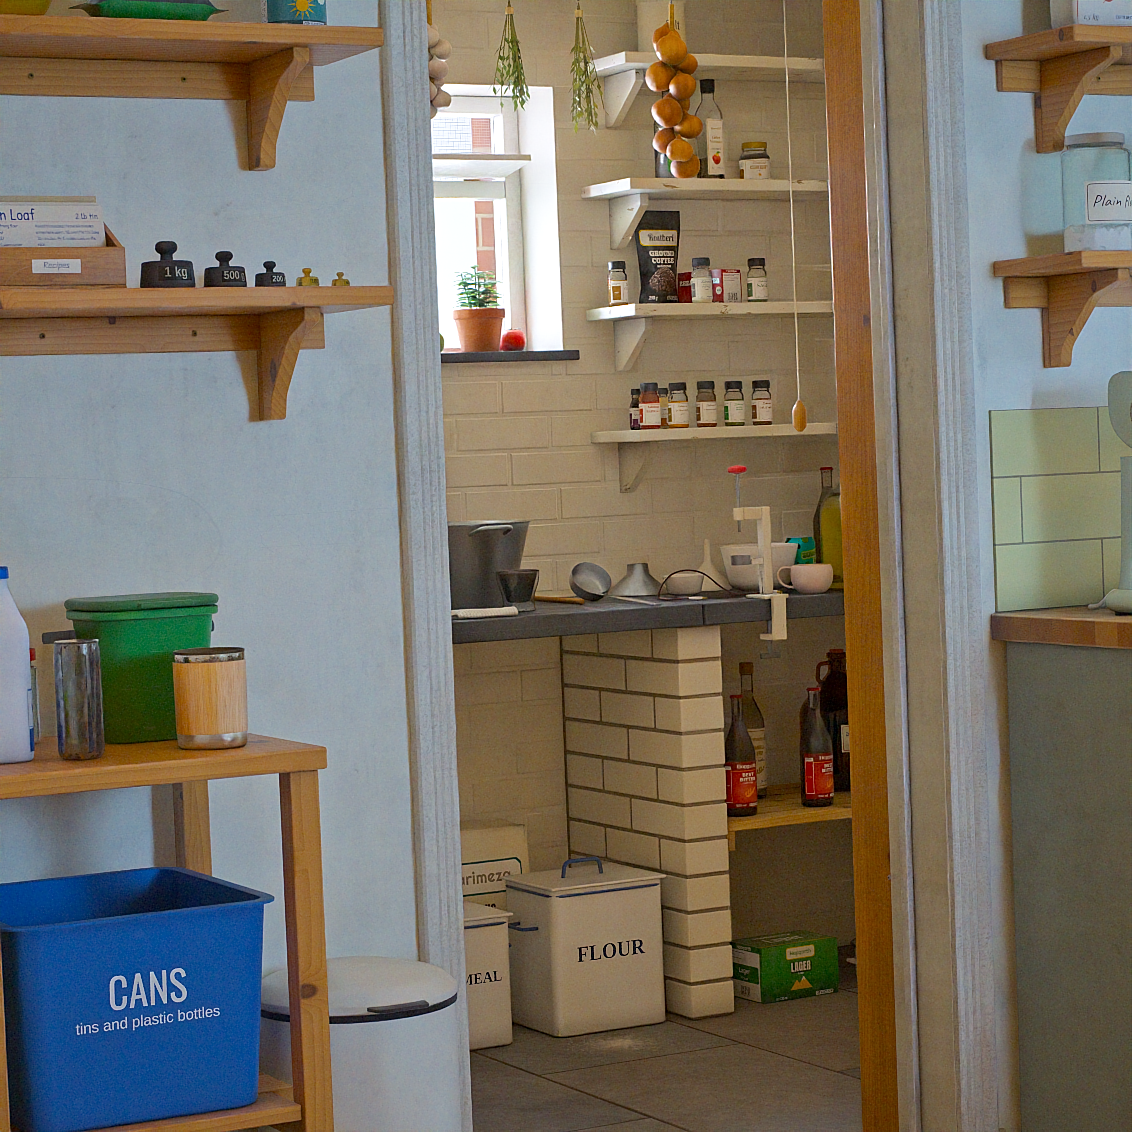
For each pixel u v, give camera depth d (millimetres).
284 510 3704
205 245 3646
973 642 4209
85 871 3584
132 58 3566
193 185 3637
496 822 6119
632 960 5850
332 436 3735
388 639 3778
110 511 3592
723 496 6519
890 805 4341
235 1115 3255
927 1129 4300
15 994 3167
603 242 6357
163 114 3616
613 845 6150
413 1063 3485
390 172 3756
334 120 3728
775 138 6568
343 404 3741
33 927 3142
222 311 3562
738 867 6556
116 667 3385
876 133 4256
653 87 5935
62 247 3410
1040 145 4260
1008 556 4251
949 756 4204
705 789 5903
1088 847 4086
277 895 3709
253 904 3261
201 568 3651
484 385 6223
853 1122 4973
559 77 6299
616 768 6120
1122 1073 4045
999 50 4190
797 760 6627
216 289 3451
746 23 6528
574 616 5708
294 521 3711
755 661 6566
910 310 4226
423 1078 3495
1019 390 4265
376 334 3762
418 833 3791
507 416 6254
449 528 5824
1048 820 4164
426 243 3779
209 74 3626
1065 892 4138
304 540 3718
